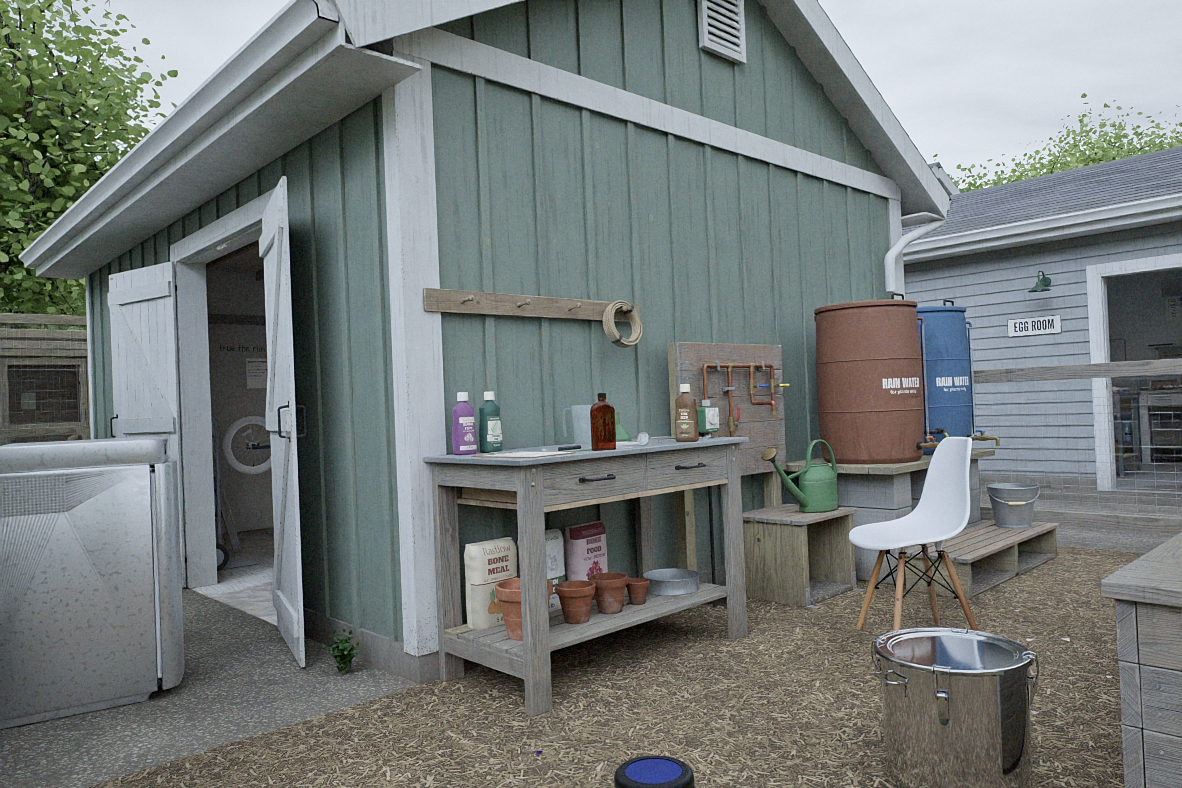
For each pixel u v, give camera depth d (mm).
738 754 2361
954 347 4860
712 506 4047
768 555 4109
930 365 4838
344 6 2735
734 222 4578
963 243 8322
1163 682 1732
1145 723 1758
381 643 3286
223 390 7387
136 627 2996
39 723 2846
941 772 1972
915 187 5853
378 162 3241
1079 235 7768
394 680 3141
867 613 3803
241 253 6271
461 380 3281
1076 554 4911
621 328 3924
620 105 3934
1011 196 9354
